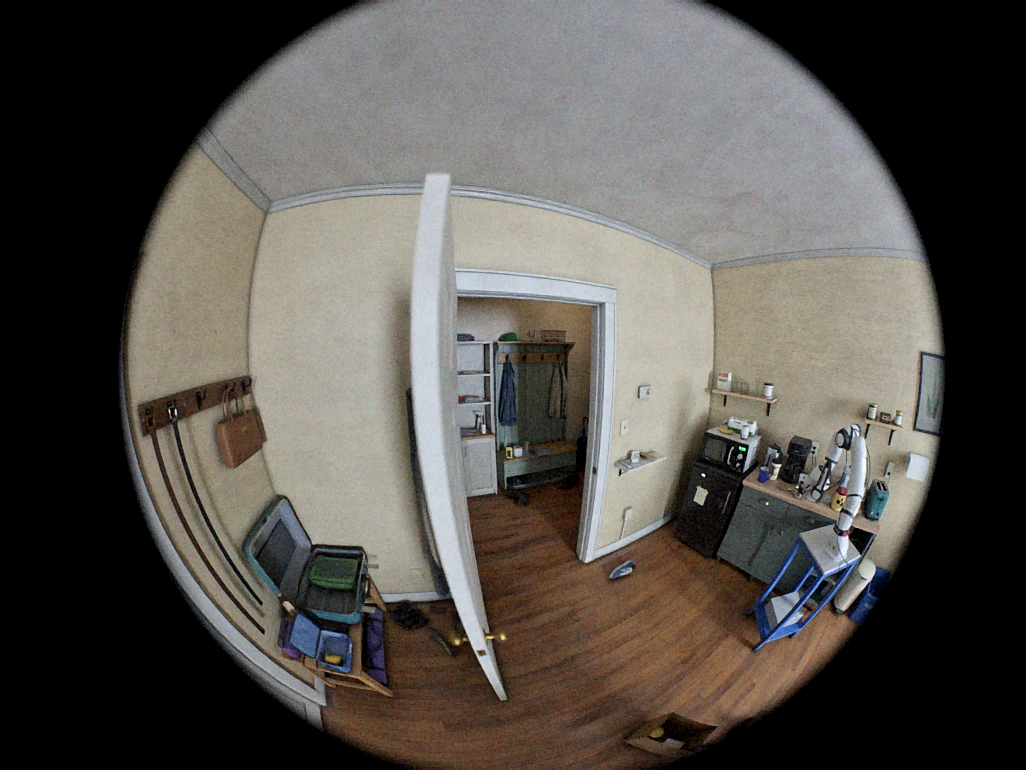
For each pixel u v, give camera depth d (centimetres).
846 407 81.3
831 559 33.8
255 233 61.2
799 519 81.7
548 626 111.3
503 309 300.6
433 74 33.0
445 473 34.1
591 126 62.8
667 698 36.7
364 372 104.3
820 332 103.4
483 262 120.3
